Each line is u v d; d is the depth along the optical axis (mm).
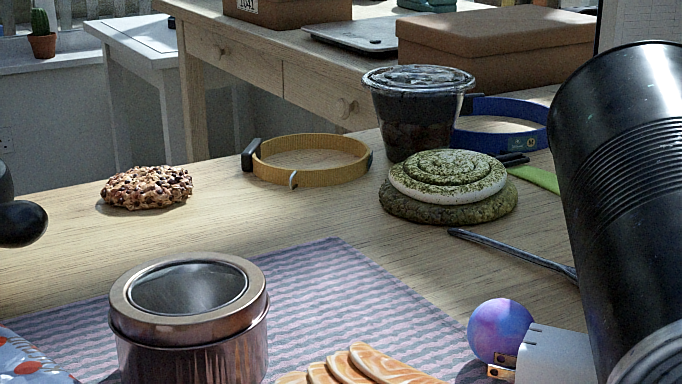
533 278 523
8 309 493
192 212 632
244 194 666
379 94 699
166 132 2160
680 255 308
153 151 2876
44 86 2614
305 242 578
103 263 551
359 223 608
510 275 527
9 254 566
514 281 519
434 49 1054
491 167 634
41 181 2705
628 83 405
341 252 558
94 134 2748
